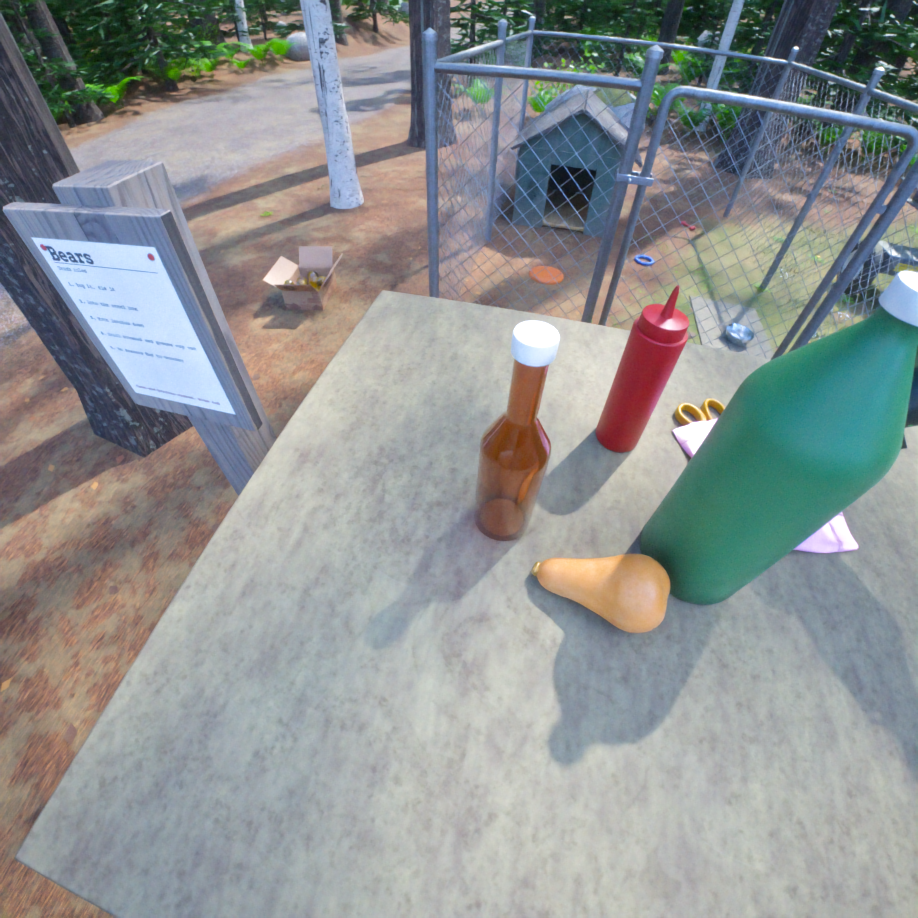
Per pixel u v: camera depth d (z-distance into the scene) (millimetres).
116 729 311
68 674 1215
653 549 397
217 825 276
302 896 253
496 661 360
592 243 3250
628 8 11095
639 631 347
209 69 8603
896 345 203
